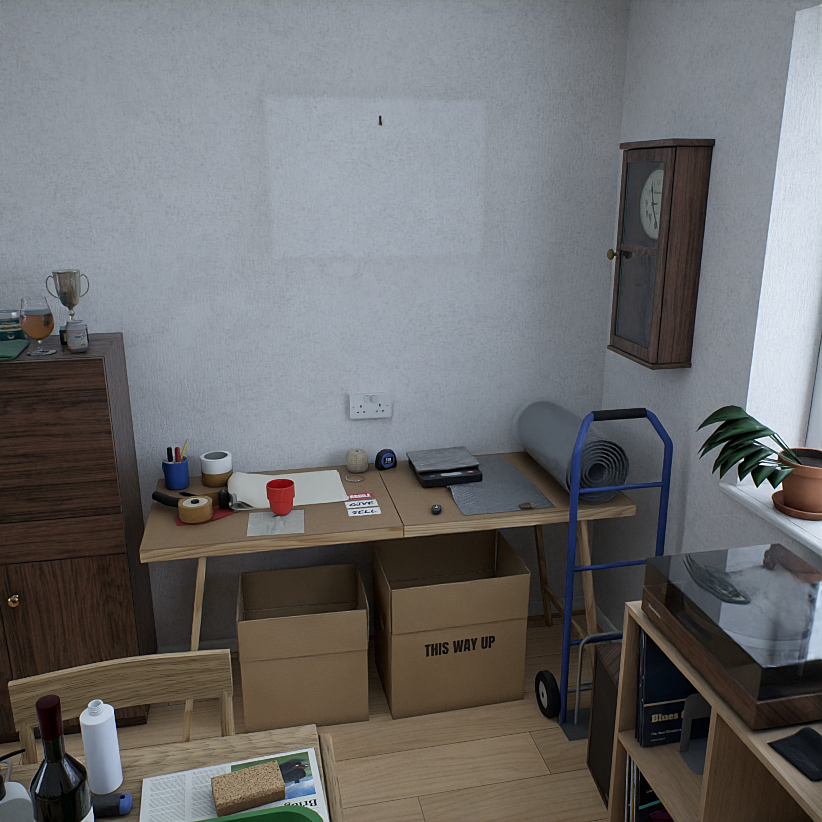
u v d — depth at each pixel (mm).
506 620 2578
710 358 2256
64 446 2212
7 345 2277
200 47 2354
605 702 2207
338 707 2546
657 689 1898
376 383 2768
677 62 2328
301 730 1441
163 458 2684
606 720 2204
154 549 2171
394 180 2584
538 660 2903
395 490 2569
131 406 2612
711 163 2192
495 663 2616
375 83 2487
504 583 2525
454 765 2387
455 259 2702
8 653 2355
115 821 1238
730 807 1613
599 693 2257
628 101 2633
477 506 2443
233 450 2728
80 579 2332
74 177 2382
